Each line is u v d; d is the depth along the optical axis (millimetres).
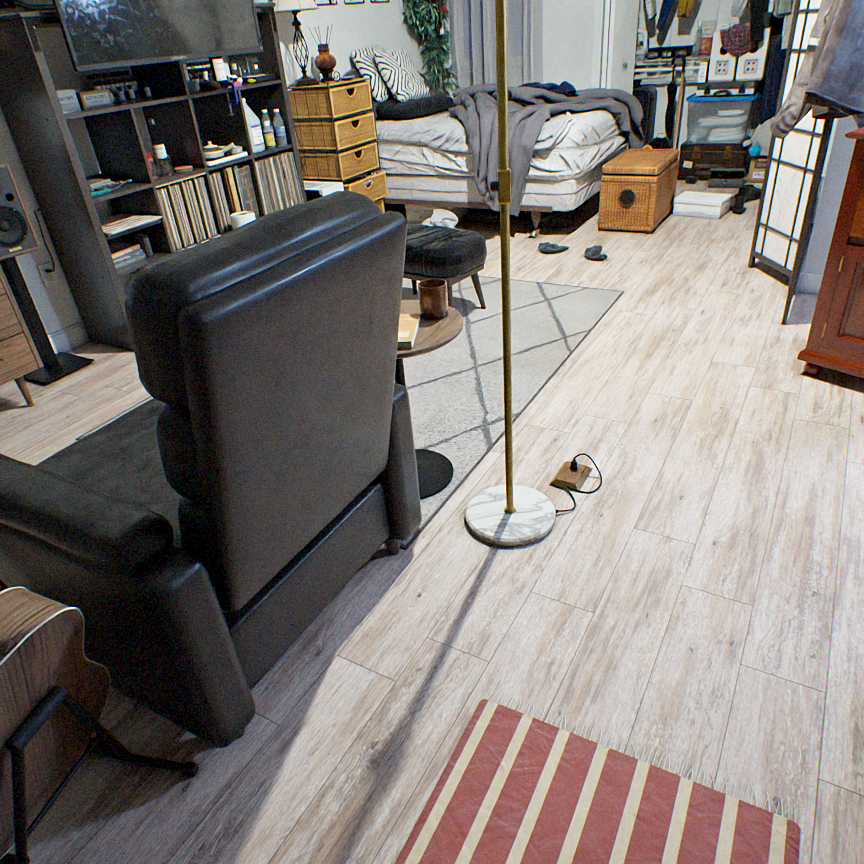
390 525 1885
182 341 954
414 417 2647
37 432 2800
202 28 3142
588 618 1716
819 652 1574
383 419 1587
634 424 2487
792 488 2097
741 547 1892
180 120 3512
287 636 1554
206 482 1115
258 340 1051
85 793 1418
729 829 1252
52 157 3008
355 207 1274
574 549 1939
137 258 3442
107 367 3319
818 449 2262
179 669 1256
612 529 2000
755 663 1562
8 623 1041
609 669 1580
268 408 1146
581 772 1367
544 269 4056
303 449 1305
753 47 5052
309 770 1423
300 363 1177
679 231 4499
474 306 3612
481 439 2471
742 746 1393
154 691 1391
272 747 1476
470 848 1259
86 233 3163
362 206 1289
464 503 2163
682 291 3576
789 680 1517
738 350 2935
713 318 3246
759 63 5099
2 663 989
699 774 1347
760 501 2056
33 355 2922
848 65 2417
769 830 1245
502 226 1597
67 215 3167
